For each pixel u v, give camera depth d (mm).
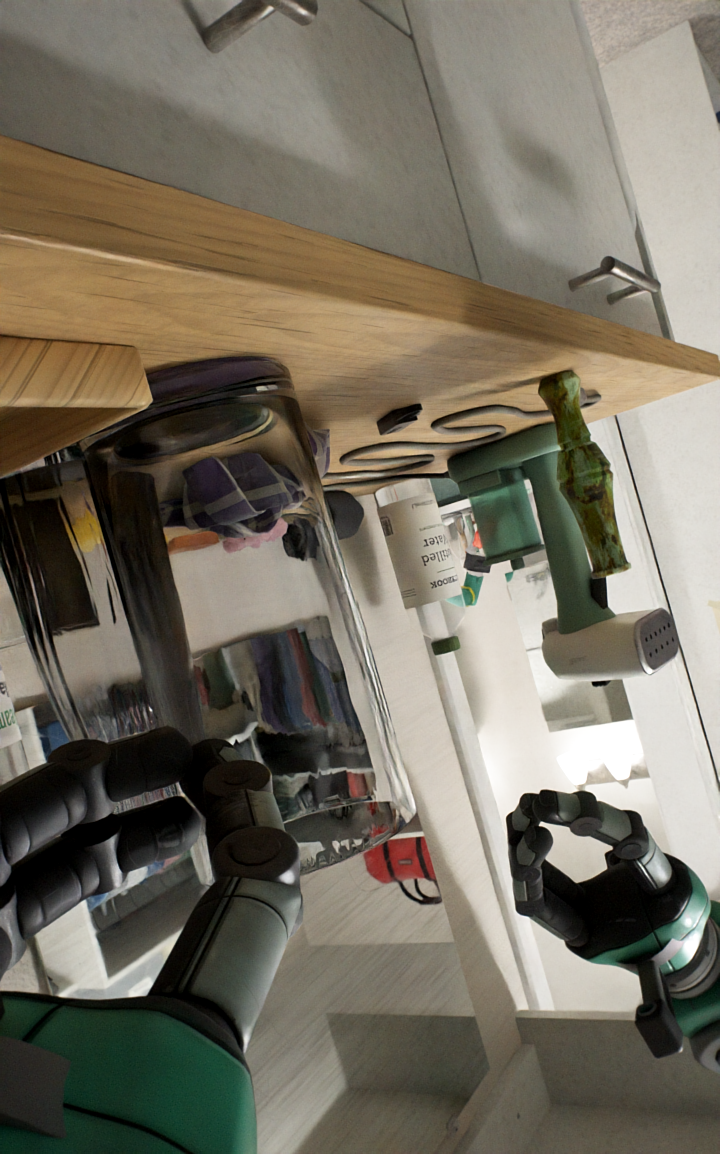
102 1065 146
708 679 2314
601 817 517
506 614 4102
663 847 3895
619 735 3921
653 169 2203
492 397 691
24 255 235
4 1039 143
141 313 301
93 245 245
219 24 340
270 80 380
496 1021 1227
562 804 512
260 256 310
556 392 662
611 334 667
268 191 359
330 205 398
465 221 529
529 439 966
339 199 406
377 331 407
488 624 4154
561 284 655
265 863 212
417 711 1243
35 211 231
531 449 967
